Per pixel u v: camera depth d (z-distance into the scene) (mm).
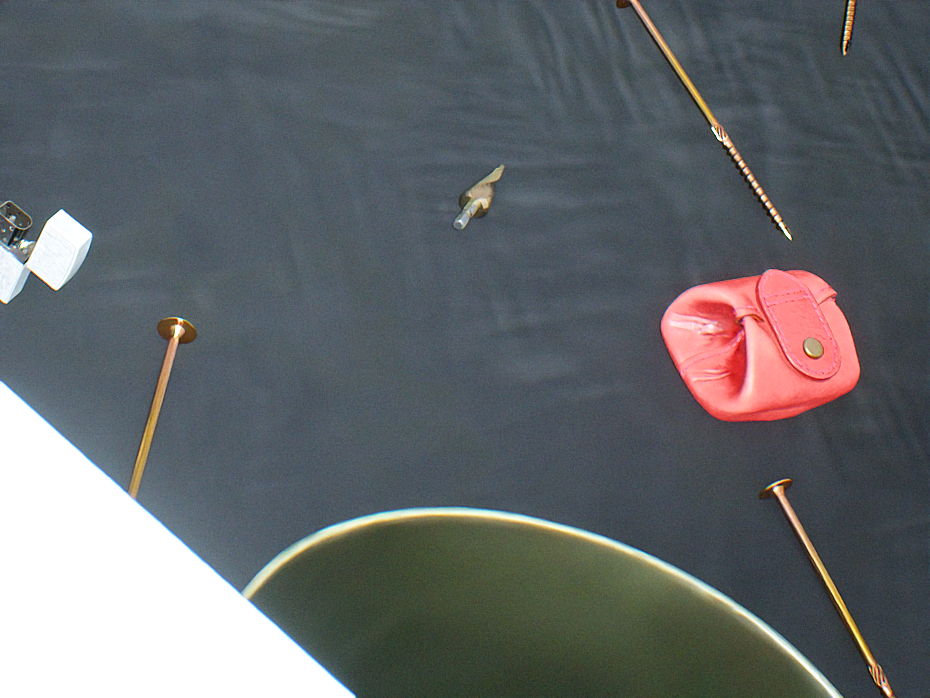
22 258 1254
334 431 1302
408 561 923
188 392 1282
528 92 1546
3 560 208
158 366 1286
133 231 1343
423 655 975
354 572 914
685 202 1532
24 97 1379
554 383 1386
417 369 1354
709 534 1353
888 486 1431
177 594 212
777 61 1665
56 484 215
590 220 1488
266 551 1233
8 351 1256
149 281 1323
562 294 1436
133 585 211
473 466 1322
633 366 1418
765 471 1402
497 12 1588
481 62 1548
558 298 1433
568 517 1323
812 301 1430
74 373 1262
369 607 940
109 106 1400
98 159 1369
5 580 208
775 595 1342
